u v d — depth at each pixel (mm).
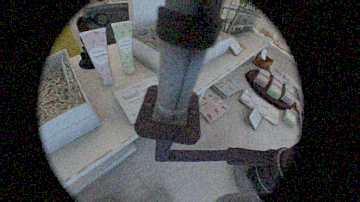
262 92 627
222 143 432
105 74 247
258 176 283
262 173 271
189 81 72
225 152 260
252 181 311
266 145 445
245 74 770
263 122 521
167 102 88
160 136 96
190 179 344
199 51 57
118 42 242
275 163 249
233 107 556
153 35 386
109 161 319
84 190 283
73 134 178
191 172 357
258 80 660
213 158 251
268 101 610
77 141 186
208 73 359
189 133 101
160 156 210
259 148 434
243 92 606
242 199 51
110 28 942
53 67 240
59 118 143
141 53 320
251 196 53
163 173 346
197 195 318
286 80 789
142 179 328
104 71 241
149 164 357
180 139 97
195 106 121
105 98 251
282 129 509
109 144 192
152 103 116
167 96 83
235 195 57
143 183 322
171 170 354
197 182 340
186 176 348
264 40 755
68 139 176
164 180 334
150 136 96
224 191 330
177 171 355
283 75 817
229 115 521
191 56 58
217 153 257
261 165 275
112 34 989
